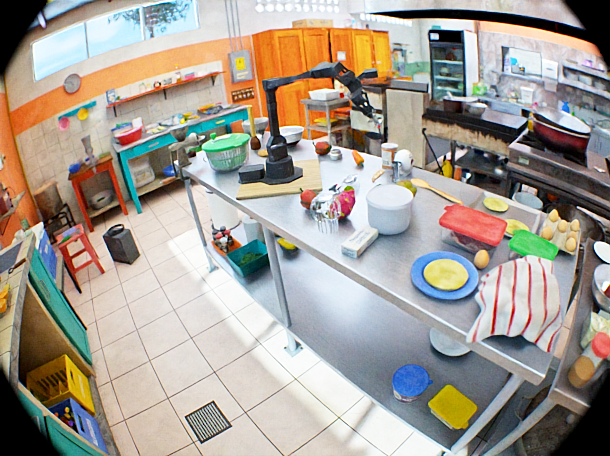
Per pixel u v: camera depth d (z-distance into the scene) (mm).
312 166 1483
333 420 1241
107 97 3088
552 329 487
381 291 763
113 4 2638
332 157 1566
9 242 1728
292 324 1545
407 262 825
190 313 1959
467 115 2393
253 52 4378
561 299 578
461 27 3695
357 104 995
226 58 4135
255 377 1502
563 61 2447
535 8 1424
